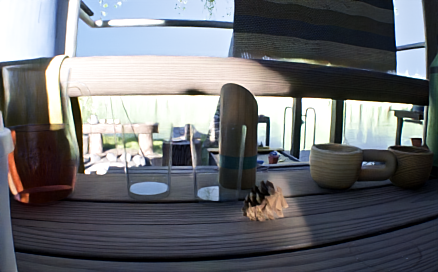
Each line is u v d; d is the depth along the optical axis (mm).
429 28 710
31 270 174
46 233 238
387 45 831
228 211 331
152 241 251
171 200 363
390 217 290
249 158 410
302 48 779
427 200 329
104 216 297
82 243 232
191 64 538
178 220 302
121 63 516
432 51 712
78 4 690
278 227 287
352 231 266
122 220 291
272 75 562
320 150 403
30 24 765
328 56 798
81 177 437
